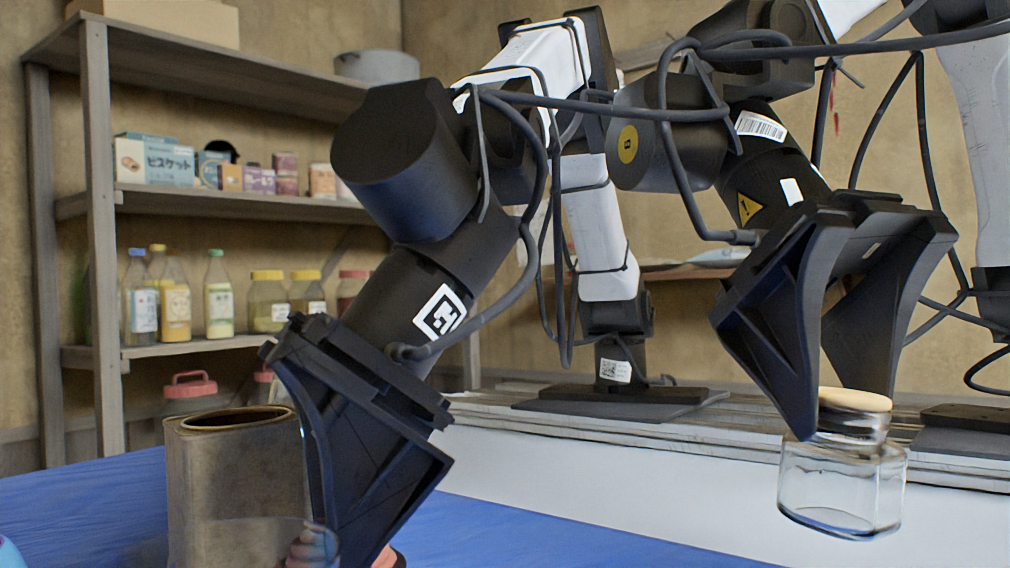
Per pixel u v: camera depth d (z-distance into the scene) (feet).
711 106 1.351
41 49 5.095
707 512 1.708
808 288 1.152
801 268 1.138
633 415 2.371
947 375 4.992
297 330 1.096
